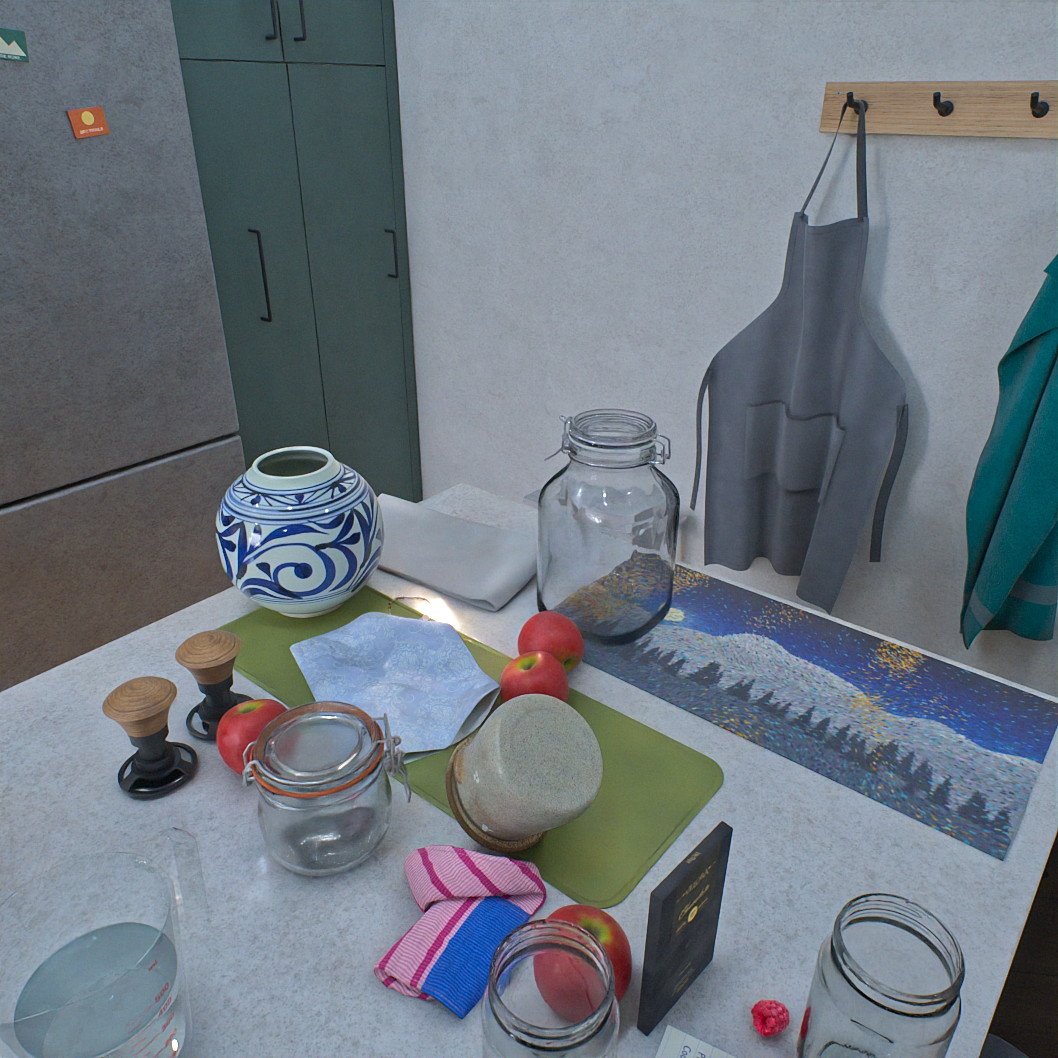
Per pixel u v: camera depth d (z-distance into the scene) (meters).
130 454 1.941
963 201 1.590
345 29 2.188
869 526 1.937
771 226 1.839
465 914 0.630
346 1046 0.559
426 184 2.436
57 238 1.690
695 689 0.893
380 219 2.454
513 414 2.535
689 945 0.567
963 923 0.643
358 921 0.644
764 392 1.897
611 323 2.195
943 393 1.733
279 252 2.231
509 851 0.686
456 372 2.629
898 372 1.775
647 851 0.702
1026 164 1.507
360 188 2.369
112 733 0.832
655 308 2.095
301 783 0.629
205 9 1.905
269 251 2.207
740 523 2.036
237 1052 0.556
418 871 0.656
